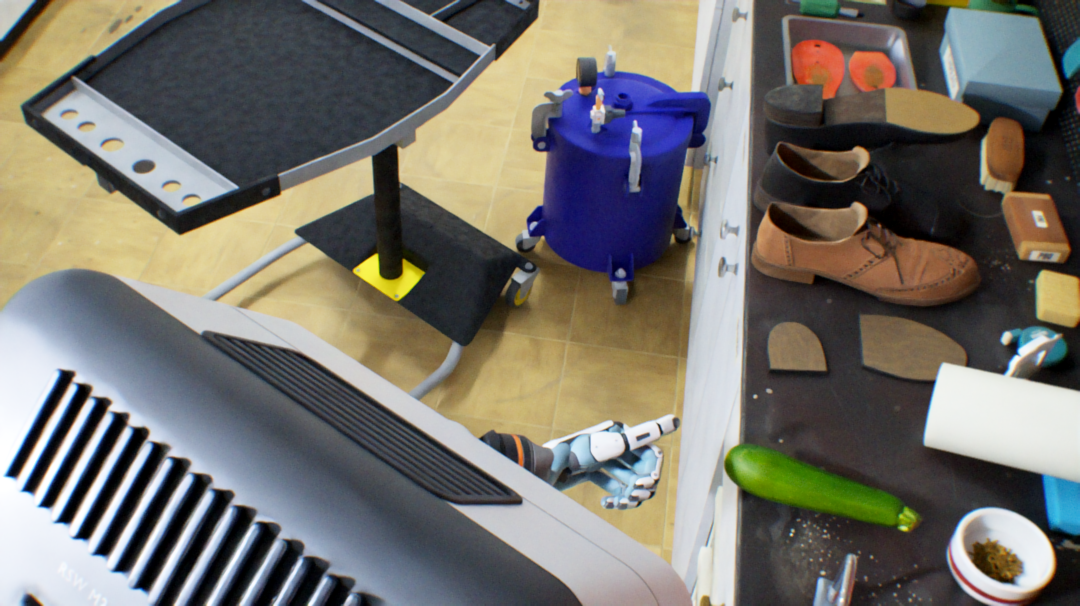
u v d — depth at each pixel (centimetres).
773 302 139.9
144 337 28.3
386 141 177.0
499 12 205.1
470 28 201.1
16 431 28.3
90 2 333.0
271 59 191.8
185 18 199.3
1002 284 144.1
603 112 232.0
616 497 108.5
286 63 191.2
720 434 150.5
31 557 27.4
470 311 237.3
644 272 264.9
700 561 158.4
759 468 116.3
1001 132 159.9
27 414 28.2
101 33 322.4
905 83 169.8
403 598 23.9
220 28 197.6
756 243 143.9
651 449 108.8
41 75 307.2
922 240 148.0
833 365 133.2
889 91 155.1
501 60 321.5
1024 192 157.1
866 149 155.7
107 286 29.9
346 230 252.5
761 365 132.7
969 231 150.8
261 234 267.7
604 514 218.5
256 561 25.1
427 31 199.8
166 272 257.7
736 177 180.2
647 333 251.6
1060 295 140.1
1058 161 162.4
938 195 155.7
